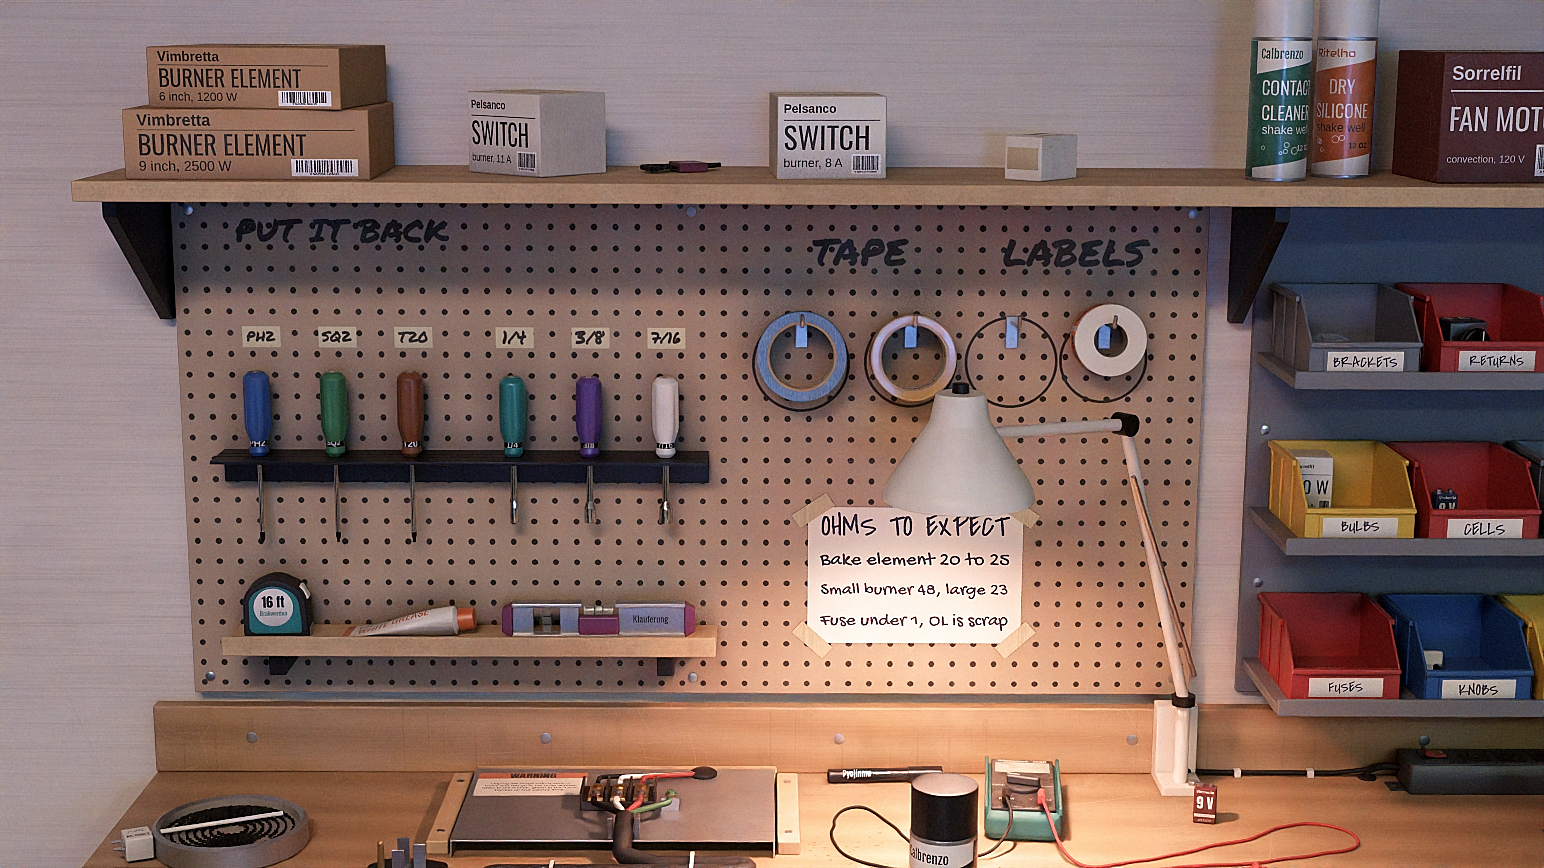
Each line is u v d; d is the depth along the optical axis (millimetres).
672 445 2550
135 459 2617
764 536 2616
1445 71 2323
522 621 2577
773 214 2540
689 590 2629
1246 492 2620
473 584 2625
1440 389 2401
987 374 2579
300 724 2649
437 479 2596
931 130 2546
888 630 2639
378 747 2655
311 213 2536
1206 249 2551
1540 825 2508
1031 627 2641
